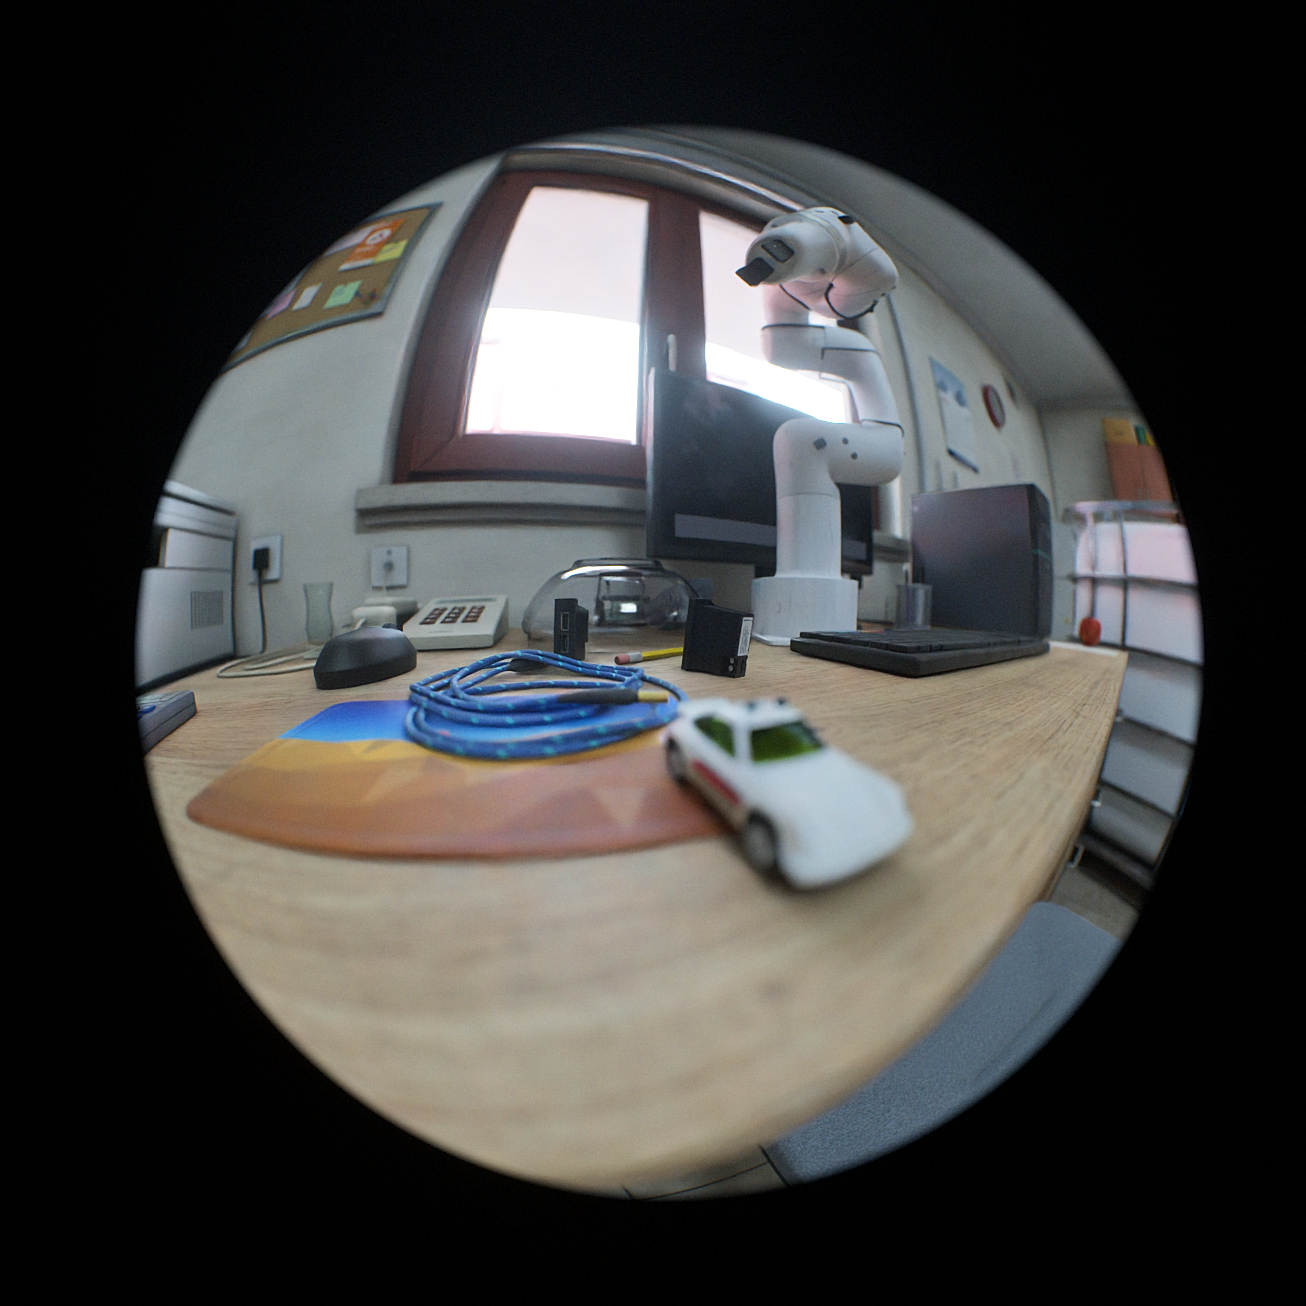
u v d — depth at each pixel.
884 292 0.232
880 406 0.402
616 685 0.207
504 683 0.228
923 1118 0.088
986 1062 0.116
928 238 0.788
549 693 0.205
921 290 1.093
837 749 0.127
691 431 0.561
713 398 0.566
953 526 0.808
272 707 0.147
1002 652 0.311
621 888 0.063
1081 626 0.587
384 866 0.059
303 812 0.067
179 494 0.186
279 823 0.059
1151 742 0.499
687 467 0.568
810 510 0.419
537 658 0.250
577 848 0.073
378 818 0.073
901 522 1.106
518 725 0.145
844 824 0.060
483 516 0.632
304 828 0.061
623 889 0.063
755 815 0.070
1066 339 0.886
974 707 0.170
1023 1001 0.160
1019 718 0.146
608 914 0.056
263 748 0.095
